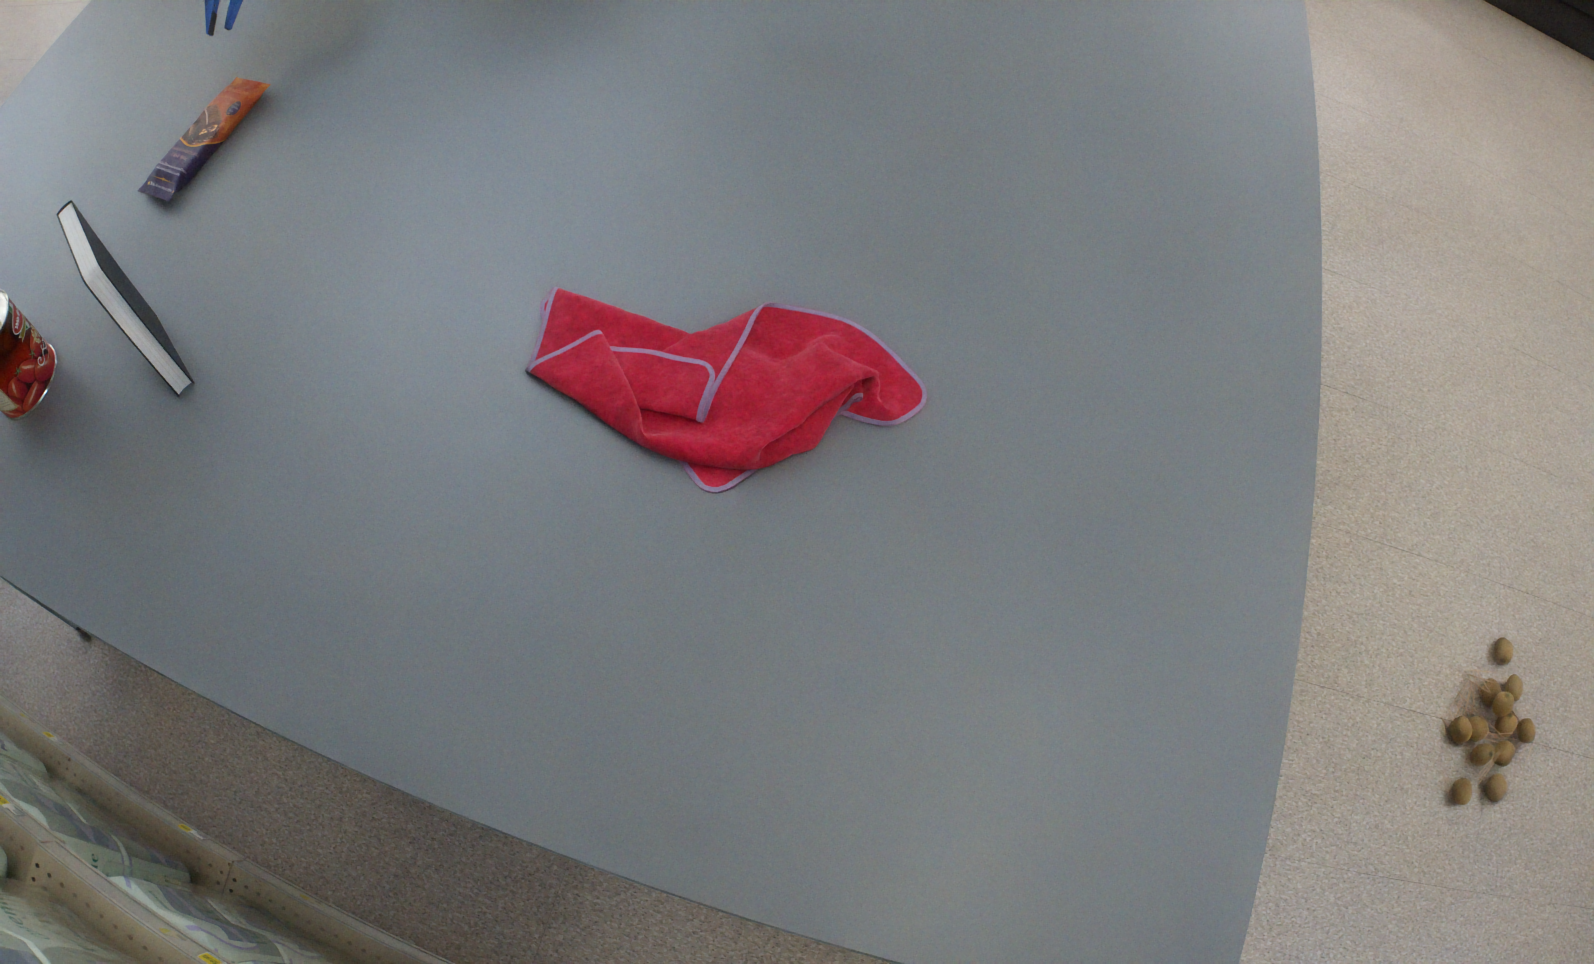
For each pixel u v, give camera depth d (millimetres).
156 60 1161
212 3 1036
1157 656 794
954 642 803
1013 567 828
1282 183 1005
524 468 870
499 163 1020
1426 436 1833
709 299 940
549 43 1100
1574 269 2044
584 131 1035
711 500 856
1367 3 2451
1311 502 848
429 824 1558
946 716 779
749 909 720
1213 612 809
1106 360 909
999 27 1101
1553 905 1417
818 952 1478
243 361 926
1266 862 1510
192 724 1619
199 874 1365
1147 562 828
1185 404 890
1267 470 862
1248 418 884
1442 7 2496
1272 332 923
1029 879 725
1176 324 926
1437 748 1571
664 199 991
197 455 883
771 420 861
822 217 978
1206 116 1045
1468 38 2434
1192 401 891
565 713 782
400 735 774
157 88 1130
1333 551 1734
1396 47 2366
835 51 1081
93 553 841
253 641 806
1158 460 867
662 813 750
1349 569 1719
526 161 1019
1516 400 1871
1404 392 1875
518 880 1523
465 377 910
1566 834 1473
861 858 735
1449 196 2118
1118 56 1084
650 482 863
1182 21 1119
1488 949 1400
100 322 959
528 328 930
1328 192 2099
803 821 747
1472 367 1904
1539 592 1685
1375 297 1975
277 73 1113
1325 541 1743
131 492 868
